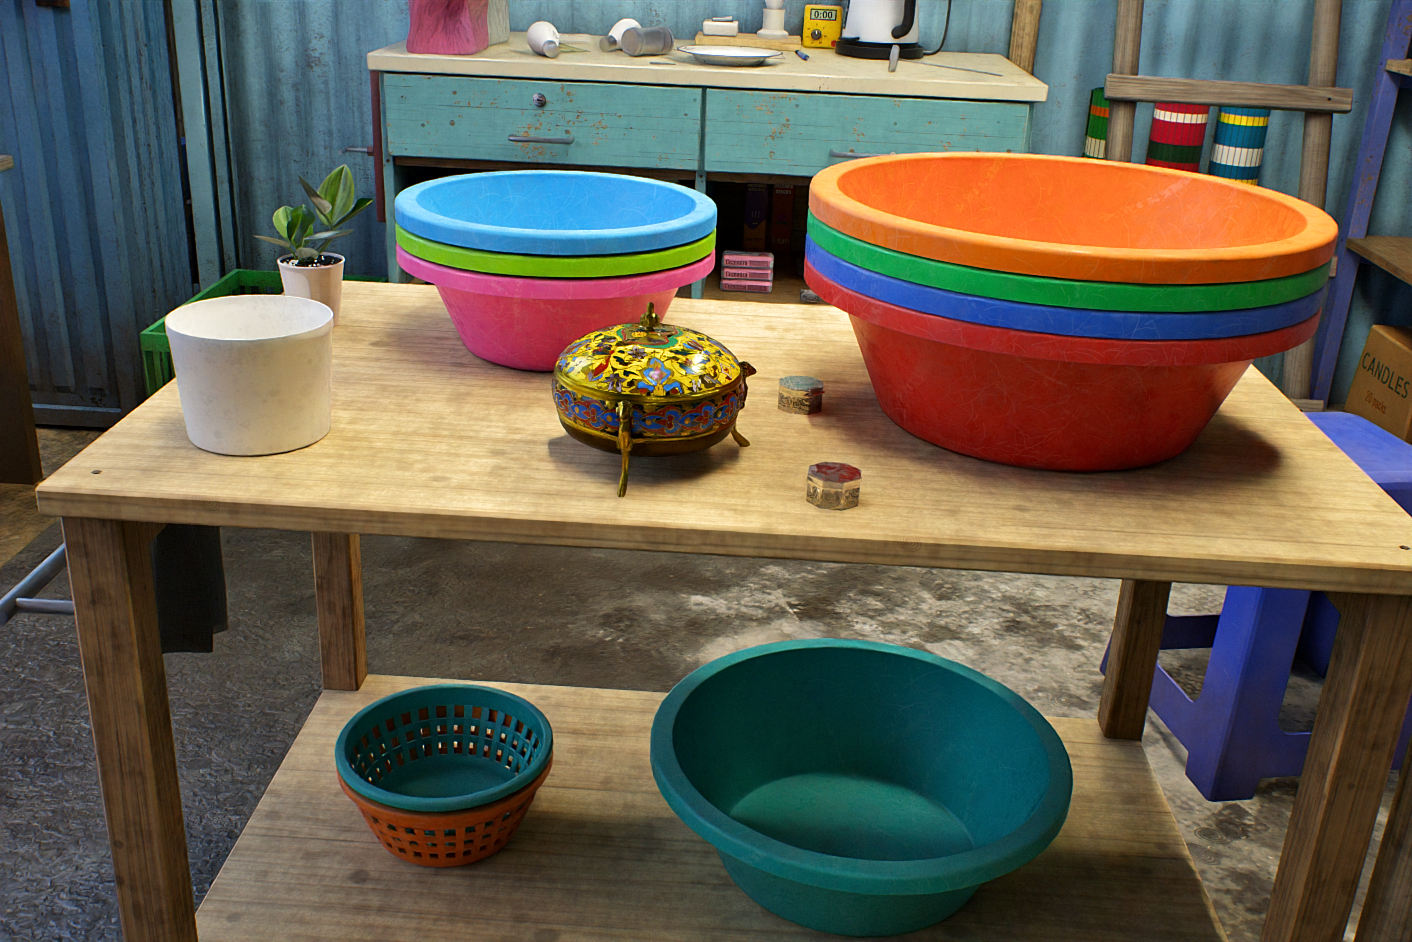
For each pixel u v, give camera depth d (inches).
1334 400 127.41
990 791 56.96
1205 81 101.39
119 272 112.79
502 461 41.87
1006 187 51.53
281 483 39.66
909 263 39.55
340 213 53.02
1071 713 82.96
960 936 51.86
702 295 106.94
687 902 53.01
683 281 48.35
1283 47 115.79
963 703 59.20
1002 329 38.57
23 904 63.91
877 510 39.59
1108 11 115.43
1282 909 43.39
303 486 39.53
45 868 66.29
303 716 79.32
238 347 39.75
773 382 49.86
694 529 38.19
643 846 56.04
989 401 41.48
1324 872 41.91
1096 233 50.90
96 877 65.84
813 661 61.08
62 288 114.40
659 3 116.91
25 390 105.73
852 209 41.23
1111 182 50.80
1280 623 72.55
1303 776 42.38
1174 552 37.81
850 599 95.52
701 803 50.10
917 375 42.70
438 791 57.69
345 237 126.33
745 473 41.77
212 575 55.38
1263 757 74.86
